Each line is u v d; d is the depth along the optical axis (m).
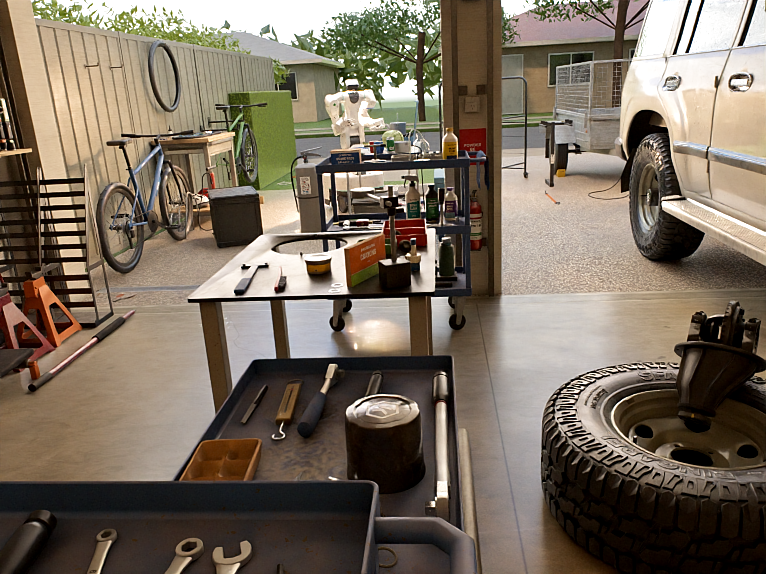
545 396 2.576
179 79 6.583
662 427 1.949
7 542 0.534
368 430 0.954
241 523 0.581
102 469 2.239
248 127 7.823
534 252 4.744
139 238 5.032
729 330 1.872
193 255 5.251
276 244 1.944
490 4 3.287
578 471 1.644
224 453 1.091
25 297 3.412
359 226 3.399
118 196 5.461
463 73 3.493
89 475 2.208
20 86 3.698
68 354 3.299
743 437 1.851
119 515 0.599
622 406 1.939
